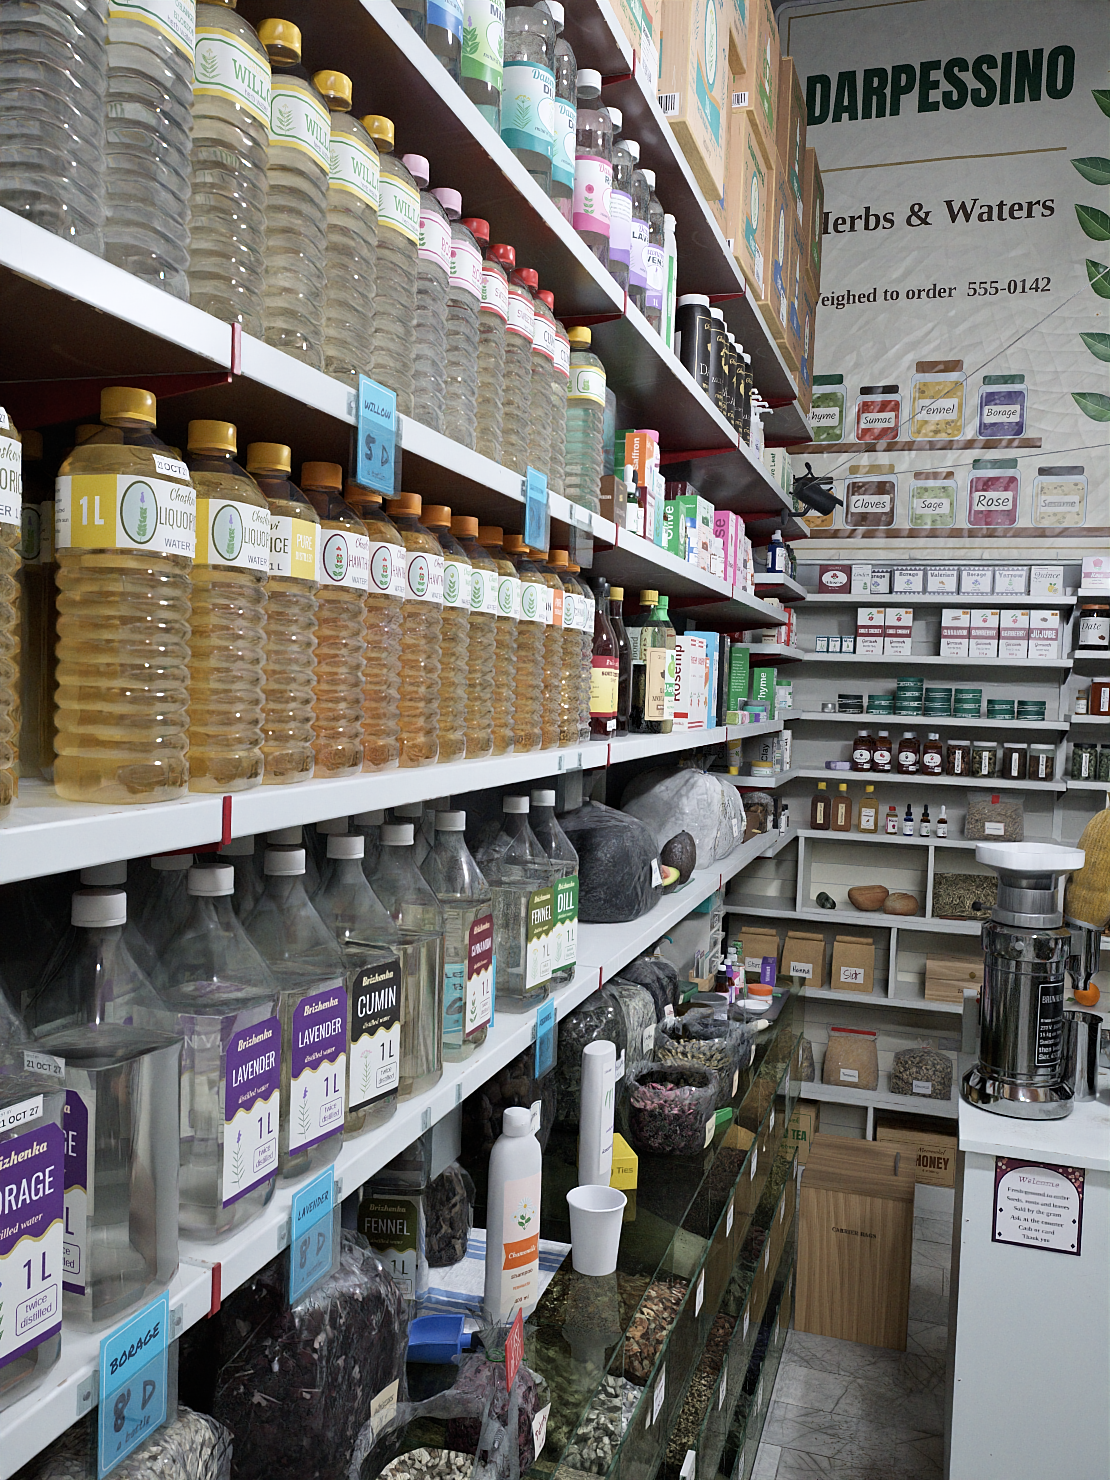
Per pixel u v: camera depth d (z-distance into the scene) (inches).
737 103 97.35
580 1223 62.20
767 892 179.65
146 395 30.36
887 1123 170.66
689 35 74.47
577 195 64.47
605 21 61.80
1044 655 156.96
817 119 173.09
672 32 74.72
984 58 166.14
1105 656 154.02
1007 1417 87.54
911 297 169.63
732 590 104.26
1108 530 163.62
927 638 171.40
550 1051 60.57
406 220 42.08
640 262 73.15
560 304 66.25
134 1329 29.53
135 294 27.89
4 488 24.99
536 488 54.52
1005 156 165.78
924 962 173.14
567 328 68.47
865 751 164.43
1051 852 97.02
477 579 50.87
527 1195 57.29
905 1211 127.85
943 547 170.08
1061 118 163.53
